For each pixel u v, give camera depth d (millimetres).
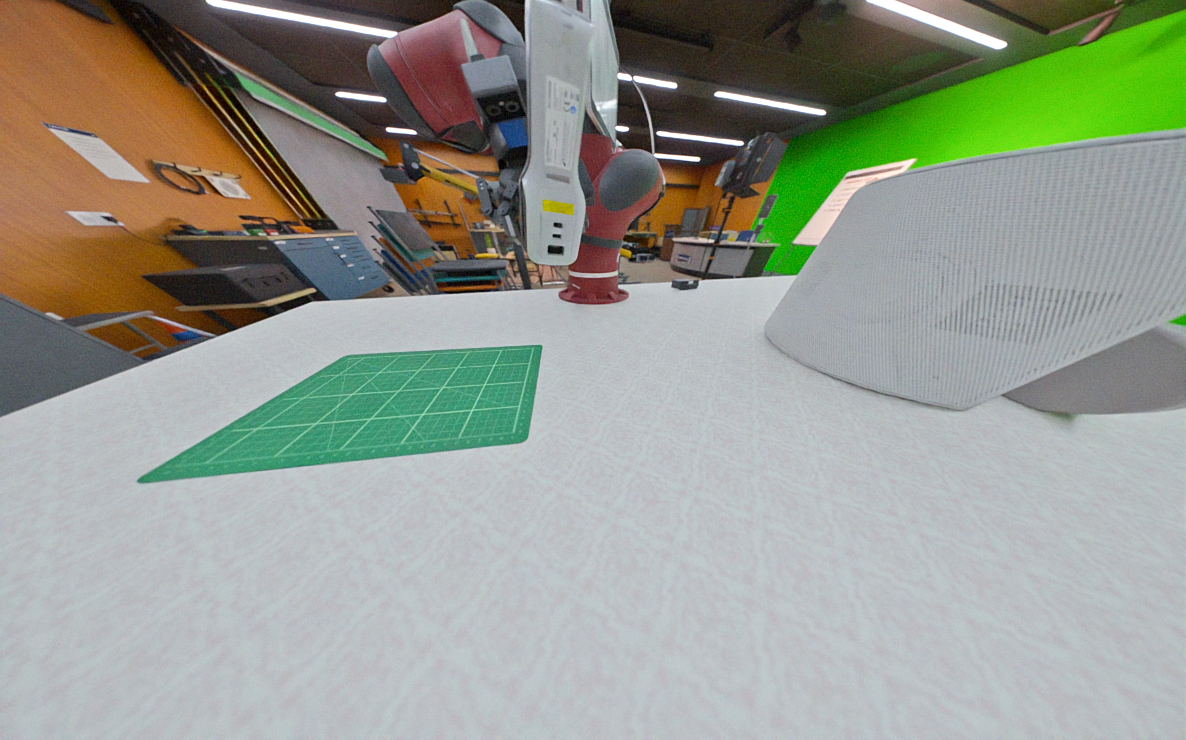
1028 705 96
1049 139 2148
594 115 340
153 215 1569
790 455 201
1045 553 141
